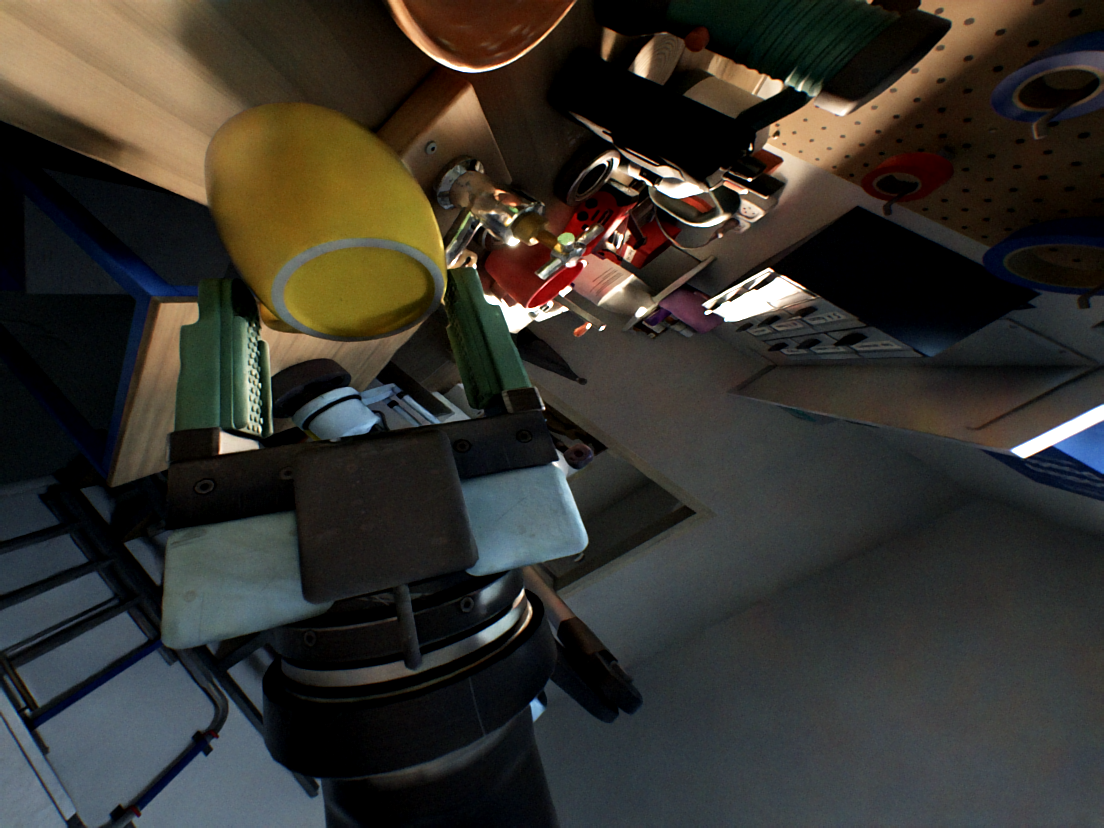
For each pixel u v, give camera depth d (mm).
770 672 1268
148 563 1509
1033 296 478
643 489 3411
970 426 561
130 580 1369
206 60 154
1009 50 287
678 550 1622
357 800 70
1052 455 546
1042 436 481
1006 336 578
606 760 1364
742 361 1540
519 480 98
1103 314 451
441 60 190
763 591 1532
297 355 589
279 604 78
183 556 79
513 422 107
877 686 1048
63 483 1559
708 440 1581
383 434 81
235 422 104
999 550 1151
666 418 1627
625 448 1675
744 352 1533
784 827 921
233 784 1140
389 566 67
